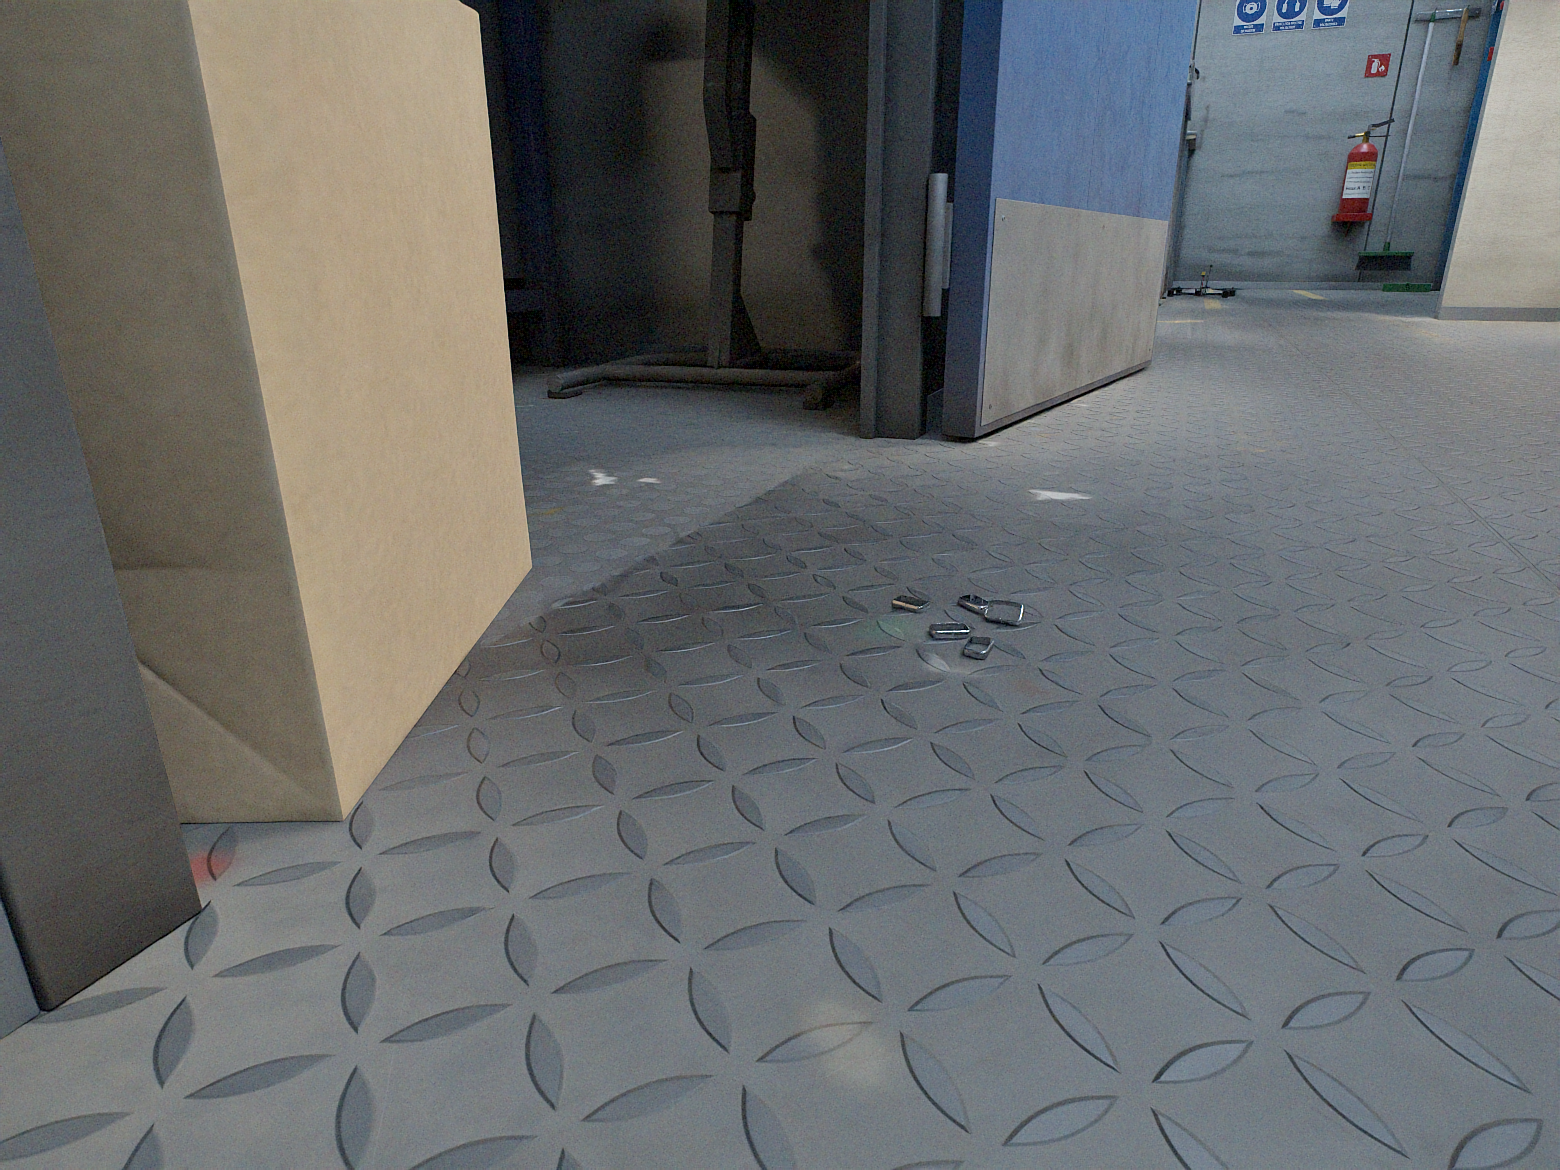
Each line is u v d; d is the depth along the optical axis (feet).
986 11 3.140
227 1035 0.877
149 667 1.145
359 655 1.240
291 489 1.075
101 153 0.923
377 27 1.317
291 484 1.075
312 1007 0.910
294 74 1.016
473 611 1.739
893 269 3.525
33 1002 0.894
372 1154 0.761
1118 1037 0.873
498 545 1.893
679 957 0.974
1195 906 1.049
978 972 0.953
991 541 2.390
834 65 5.178
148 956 0.977
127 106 0.910
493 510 1.847
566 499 2.812
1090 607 1.940
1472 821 1.205
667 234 5.864
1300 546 2.343
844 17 5.081
